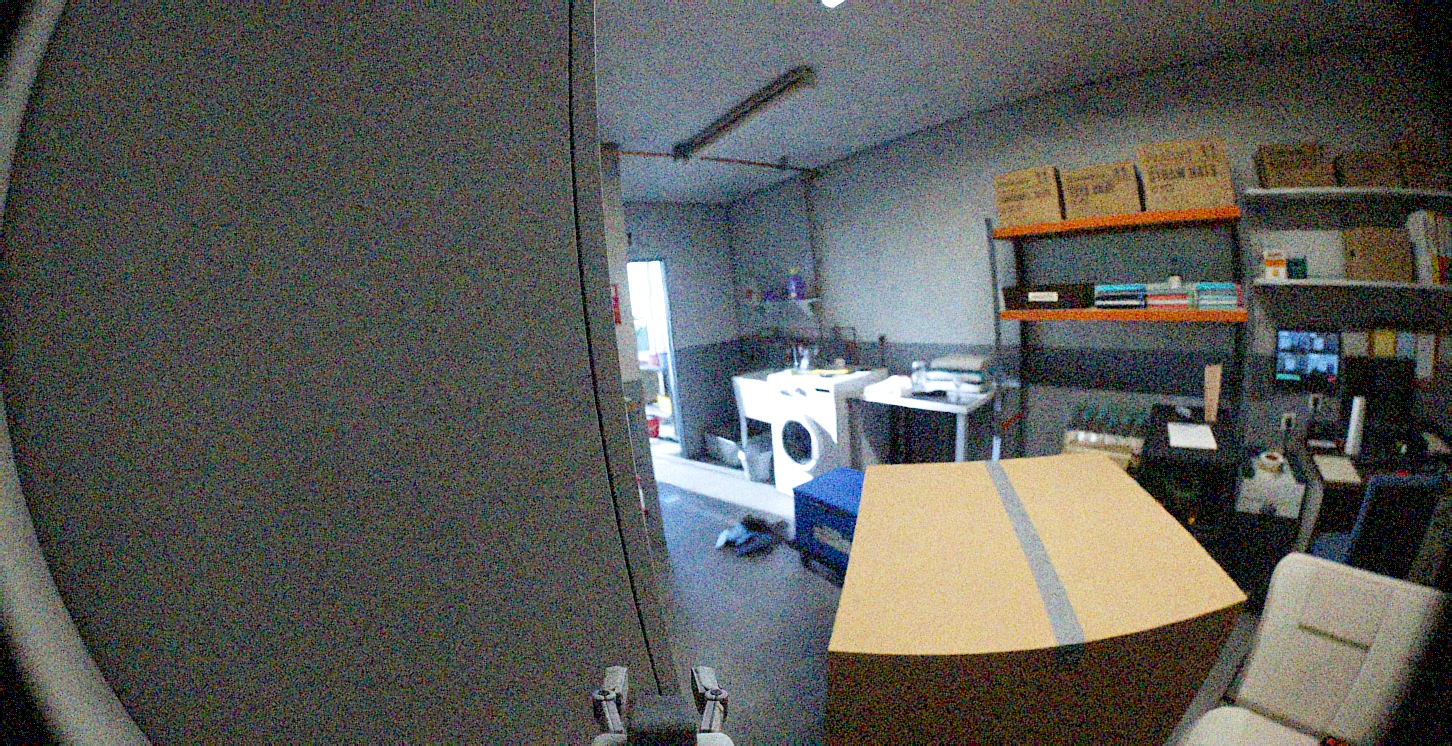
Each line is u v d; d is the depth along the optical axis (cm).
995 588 70.7
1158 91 121.6
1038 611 59.8
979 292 245.0
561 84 23.6
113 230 7.7
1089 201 146.5
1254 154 85.2
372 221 18.5
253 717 10.8
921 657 59.3
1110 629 47.1
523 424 23.5
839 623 72.4
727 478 382.9
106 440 7.6
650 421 546.6
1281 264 77.8
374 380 18.9
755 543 257.4
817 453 290.7
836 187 331.2
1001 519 95.6
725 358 466.6
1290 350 82.1
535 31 22.2
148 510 9.4
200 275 12.5
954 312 262.8
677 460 443.1
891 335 310.3
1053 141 183.2
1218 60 84.7
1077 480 102.6
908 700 60.9
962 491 116.1
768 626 185.3
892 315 306.9
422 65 18.8
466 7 19.5
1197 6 62.4
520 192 22.9
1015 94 186.1
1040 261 206.9
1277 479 74.7
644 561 27.9
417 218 19.8
